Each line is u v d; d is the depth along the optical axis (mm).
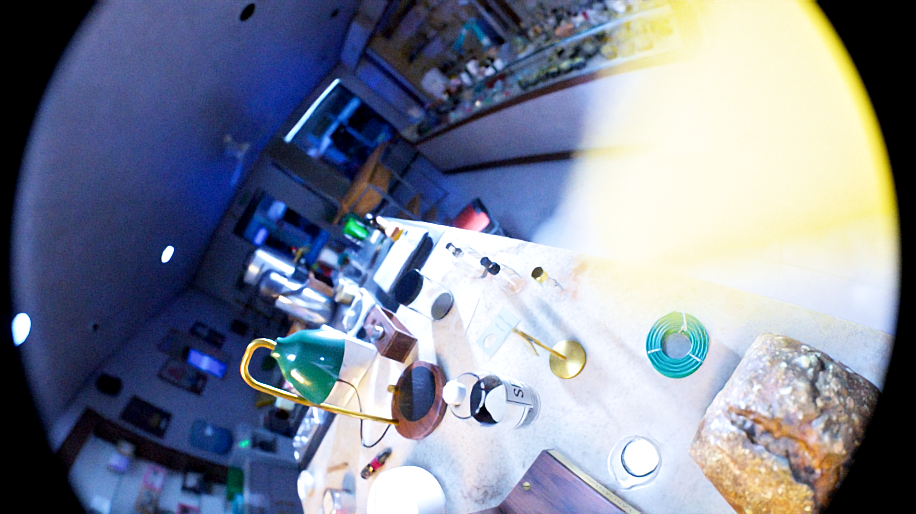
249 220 4254
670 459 163
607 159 1570
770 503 55
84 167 520
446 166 3198
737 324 174
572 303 337
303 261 1235
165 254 2065
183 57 828
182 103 1115
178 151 1424
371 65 3524
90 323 890
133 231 1256
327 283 1380
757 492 67
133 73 548
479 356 406
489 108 1817
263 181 4112
